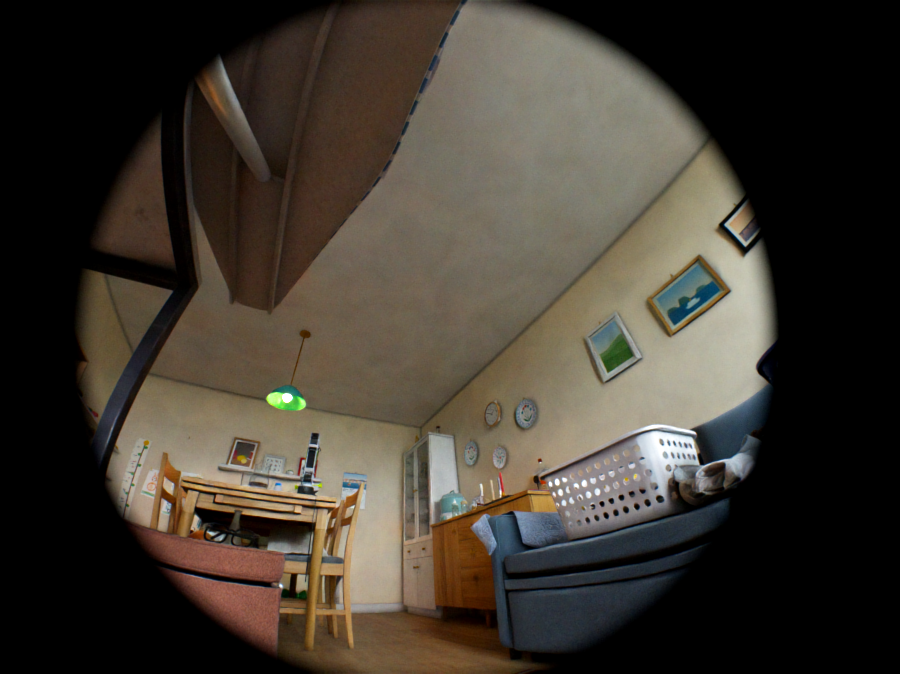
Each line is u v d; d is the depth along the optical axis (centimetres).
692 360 152.9
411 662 108.6
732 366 132.4
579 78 141.5
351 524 171.8
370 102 39.7
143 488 269.2
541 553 105.7
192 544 46.2
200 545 46.8
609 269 221.4
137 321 268.9
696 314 154.6
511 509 195.5
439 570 249.0
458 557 231.0
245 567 48.0
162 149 32.5
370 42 34.0
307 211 52.0
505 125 161.9
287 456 359.5
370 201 195.1
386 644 145.7
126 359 294.5
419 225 209.5
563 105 152.8
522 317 283.9
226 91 21.9
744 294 132.4
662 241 184.7
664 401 162.2
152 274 48.3
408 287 251.8
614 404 191.8
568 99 150.2
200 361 321.5
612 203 197.9
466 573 216.3
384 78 37.5
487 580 194.5
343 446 397.3
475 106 154.3
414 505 341.5
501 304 270.2
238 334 289.4
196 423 333.4
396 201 195.8
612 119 156.8
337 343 304.7
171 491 282.1
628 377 187.4
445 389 380.5
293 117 40.4
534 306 273.3
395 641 154.1
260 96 37.8
